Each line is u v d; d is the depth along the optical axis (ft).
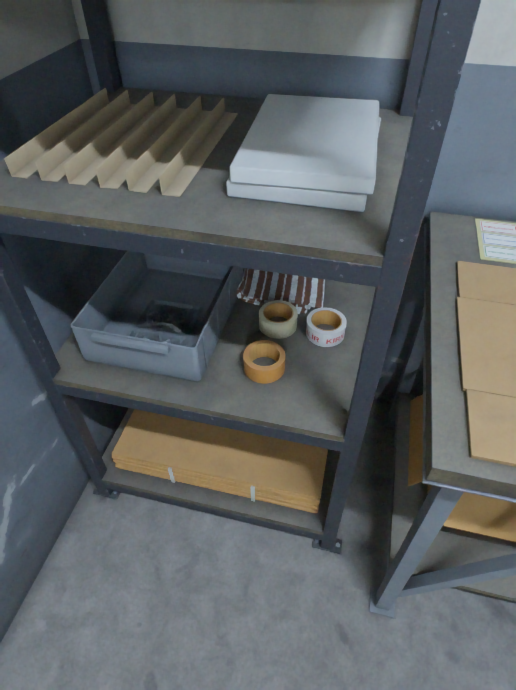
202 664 4.190
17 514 4.234
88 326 3.963
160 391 3.751
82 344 3.827
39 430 4.342
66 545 4.927
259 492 4.719
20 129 3.483
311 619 4.434
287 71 3.761
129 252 4.448
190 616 4.457
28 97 3.507
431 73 1.732
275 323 4.065
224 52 3.776
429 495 3.085
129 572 4.736
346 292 4.603
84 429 4.483
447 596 4.567
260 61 3.758
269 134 2.878
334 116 3.077
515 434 2.531
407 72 3.463
